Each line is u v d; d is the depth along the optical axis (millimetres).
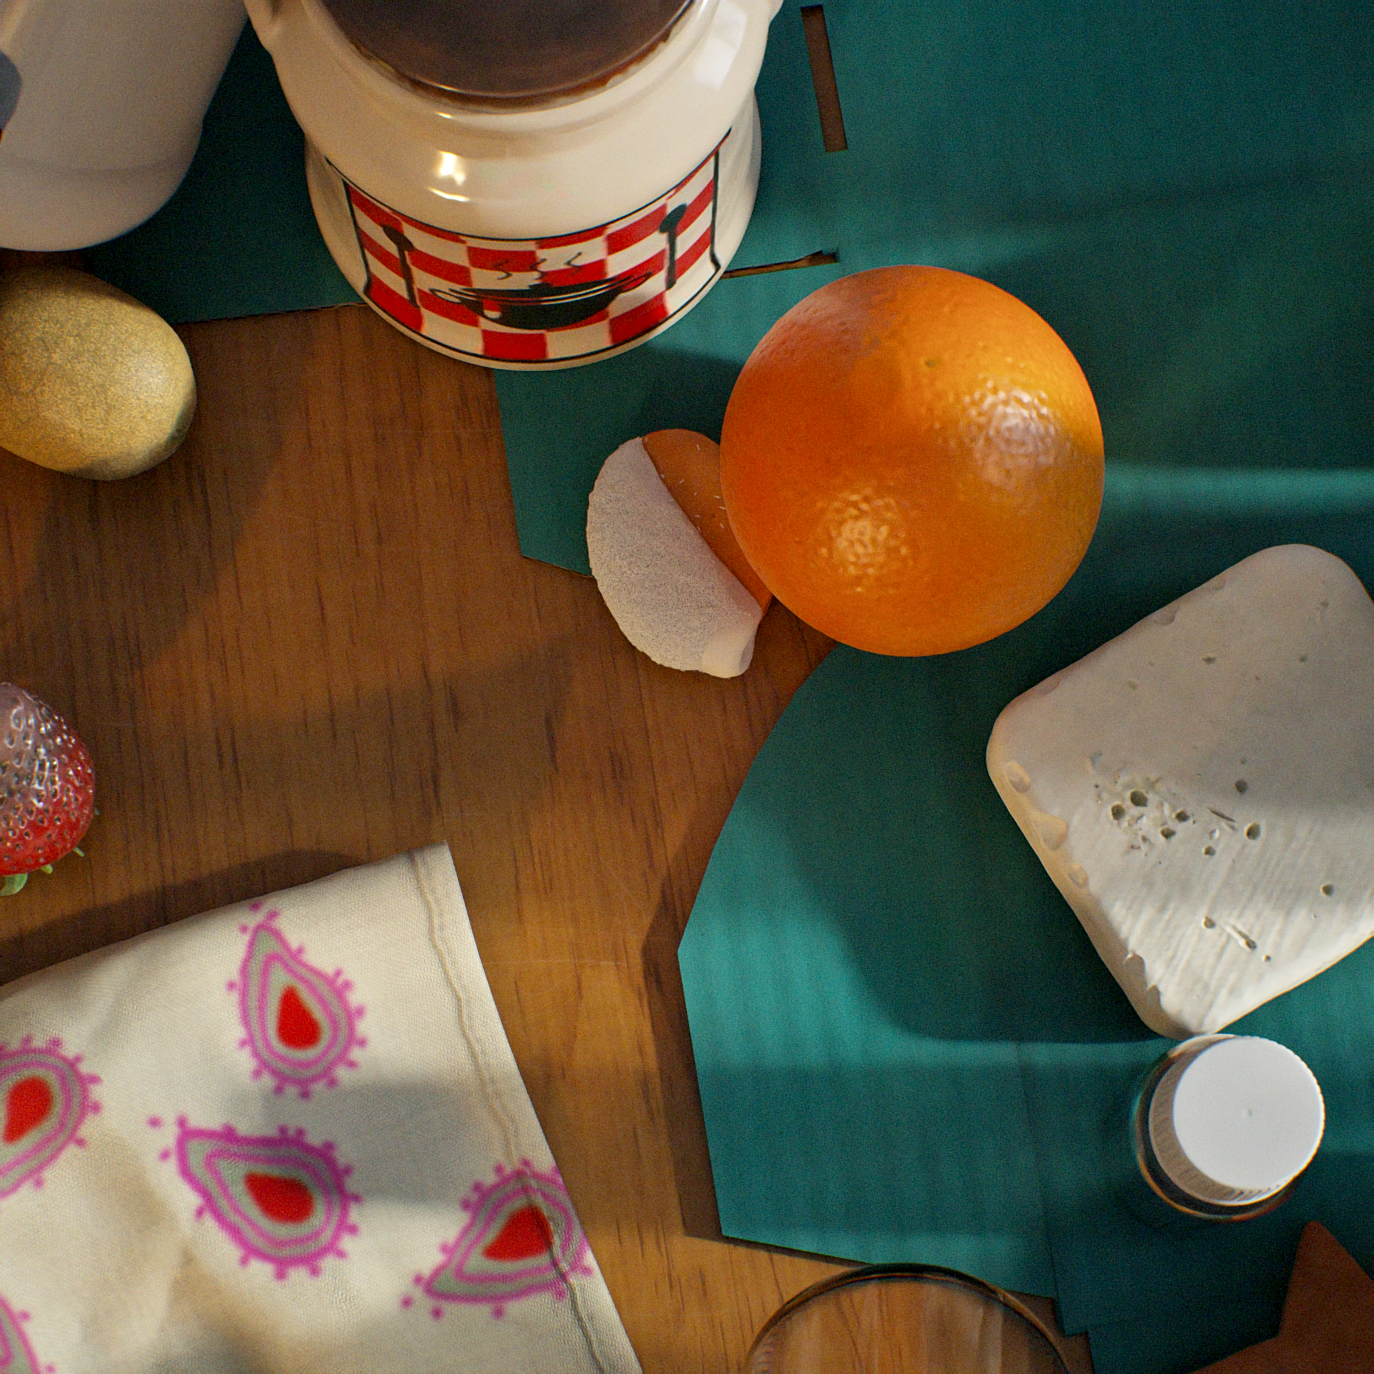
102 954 778
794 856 793
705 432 810
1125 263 818
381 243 767
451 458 812
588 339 801
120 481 811
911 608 748
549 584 807
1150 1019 773
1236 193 821
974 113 824
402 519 810
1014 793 777
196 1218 760
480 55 678
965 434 732
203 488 811
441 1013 785
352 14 680
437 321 798
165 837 796
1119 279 817
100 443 774
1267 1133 701
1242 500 808
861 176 822
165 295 816
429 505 810
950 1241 778
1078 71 826
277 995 776
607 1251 780
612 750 800
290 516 810
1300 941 768
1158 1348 773
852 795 795
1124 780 775
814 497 740
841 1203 779
